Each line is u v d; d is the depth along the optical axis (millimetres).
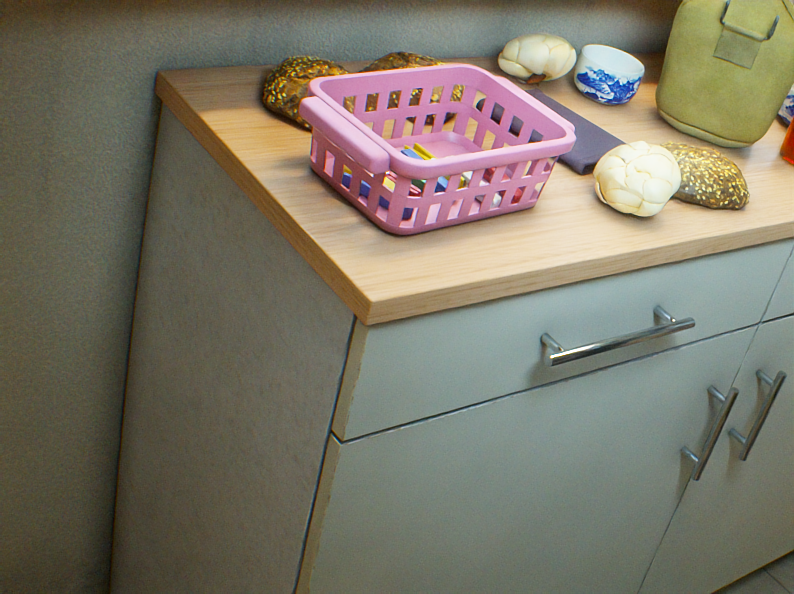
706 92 1379
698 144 1409
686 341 1330
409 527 1152
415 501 1133
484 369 1091
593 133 1286
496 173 1046
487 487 1212
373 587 1167
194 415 1186
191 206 1116
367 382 982
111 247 1185
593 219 1157
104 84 1074
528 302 1079
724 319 1364
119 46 1063
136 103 1112
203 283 1123
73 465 1309
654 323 1259
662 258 1177
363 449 1030
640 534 1543
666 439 1436
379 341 964
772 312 1440
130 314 1253
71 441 1287
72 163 1096
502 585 1357
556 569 1431
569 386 1212
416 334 993
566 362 1110
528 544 1344
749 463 1662
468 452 1150
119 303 1233
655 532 1573
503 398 1142
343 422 995
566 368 1188
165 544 1299
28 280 1131
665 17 1614
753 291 1374
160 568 1323
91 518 1375
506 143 1231
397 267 967
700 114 1393
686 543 1670
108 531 1409
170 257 1165
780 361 1538
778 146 1495
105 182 1136
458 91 1234
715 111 1390
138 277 1227
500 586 1355
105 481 1360
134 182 1162
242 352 1091
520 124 1250
